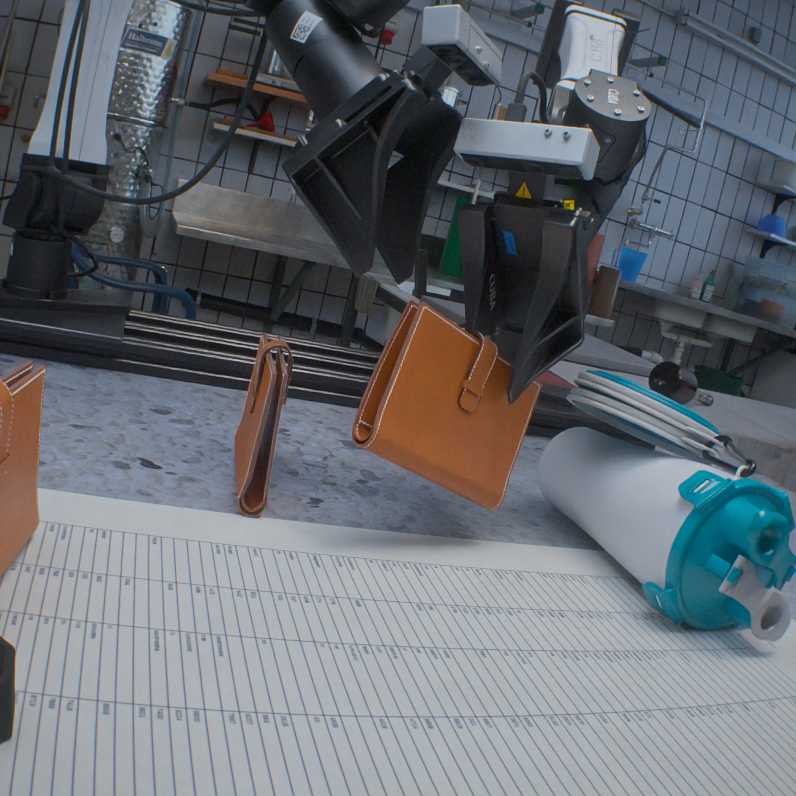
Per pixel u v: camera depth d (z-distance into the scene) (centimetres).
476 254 52.0
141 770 25.7
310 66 50.6
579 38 69.6
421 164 54.3
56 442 52.5
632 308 421.6
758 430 182.1
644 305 410.0
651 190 431.7
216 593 39.3
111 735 27.0
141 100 290.6
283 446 64.2
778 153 444.7
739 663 44.9
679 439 53.2
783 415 222.9
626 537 51.3
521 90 49.2
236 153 358.2
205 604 38.0
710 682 41.9
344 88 49.6
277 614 38.9
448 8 44.5
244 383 76.8
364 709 33.0
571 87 63.4
